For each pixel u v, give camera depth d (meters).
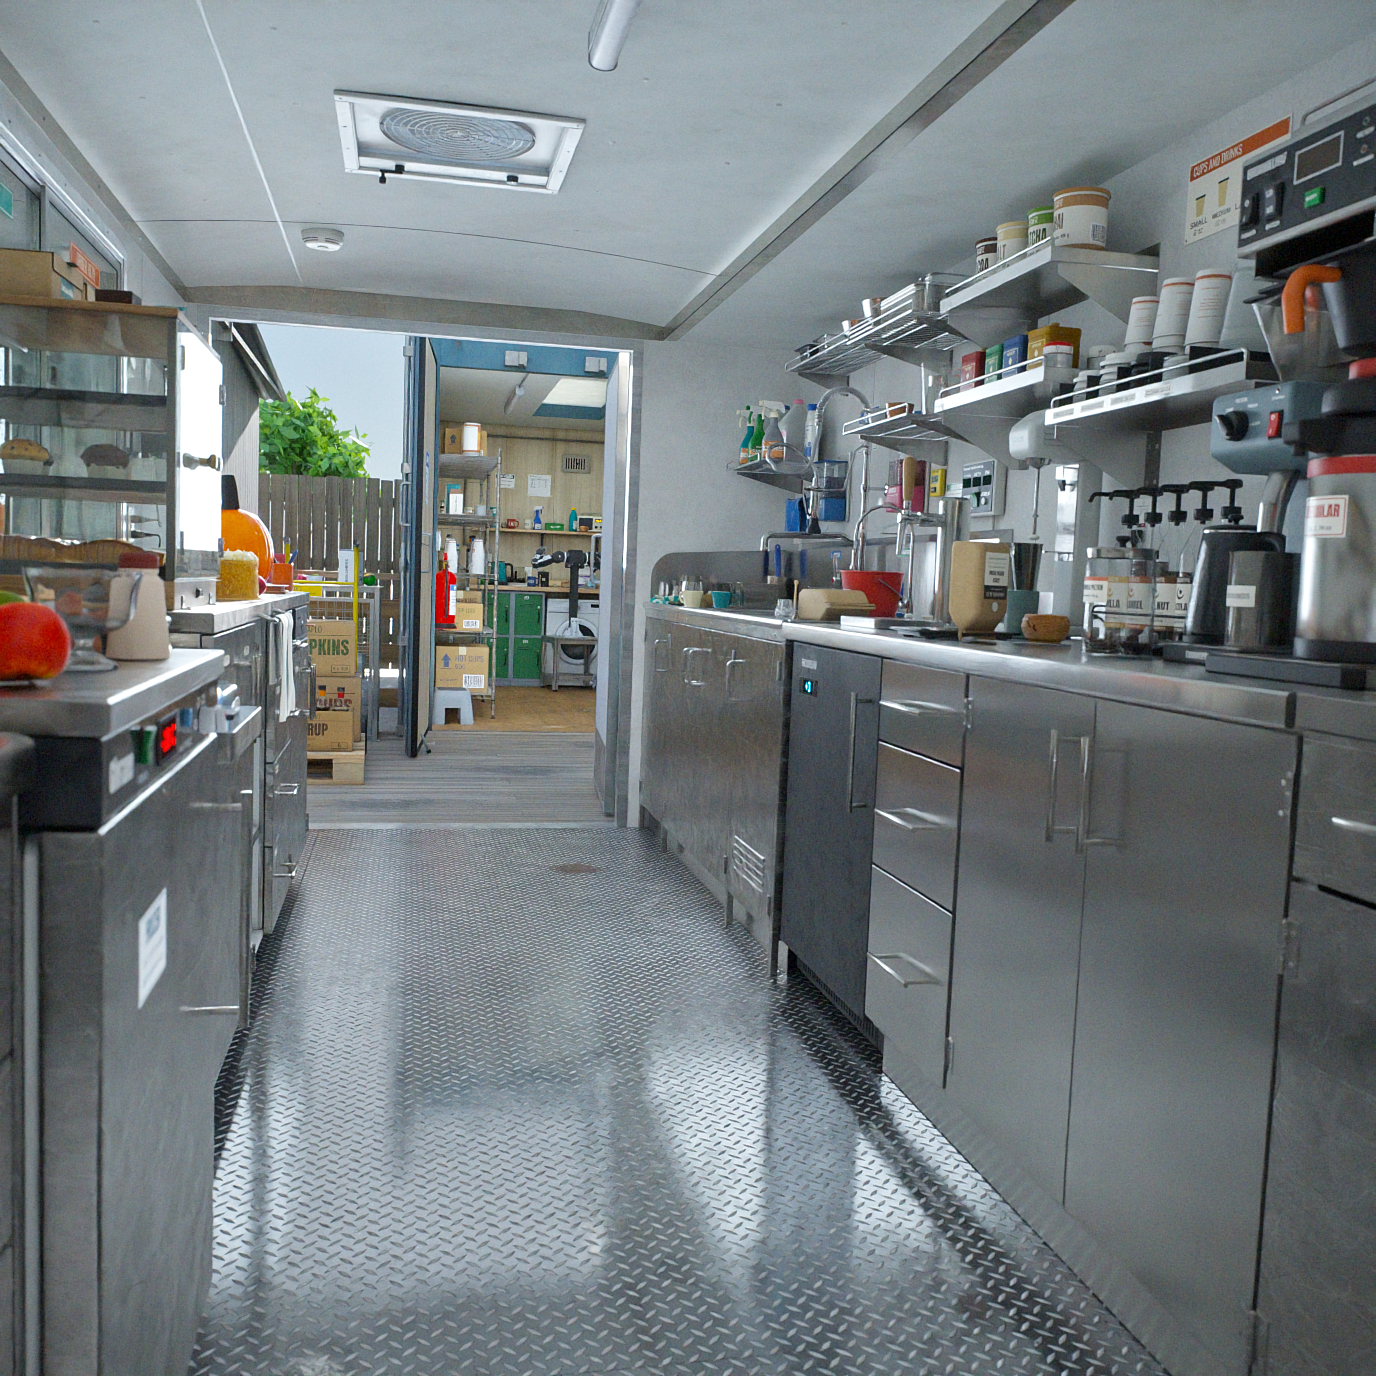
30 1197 0.961
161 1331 1.222
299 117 2.977
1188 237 2.589
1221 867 1.498
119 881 1.000
